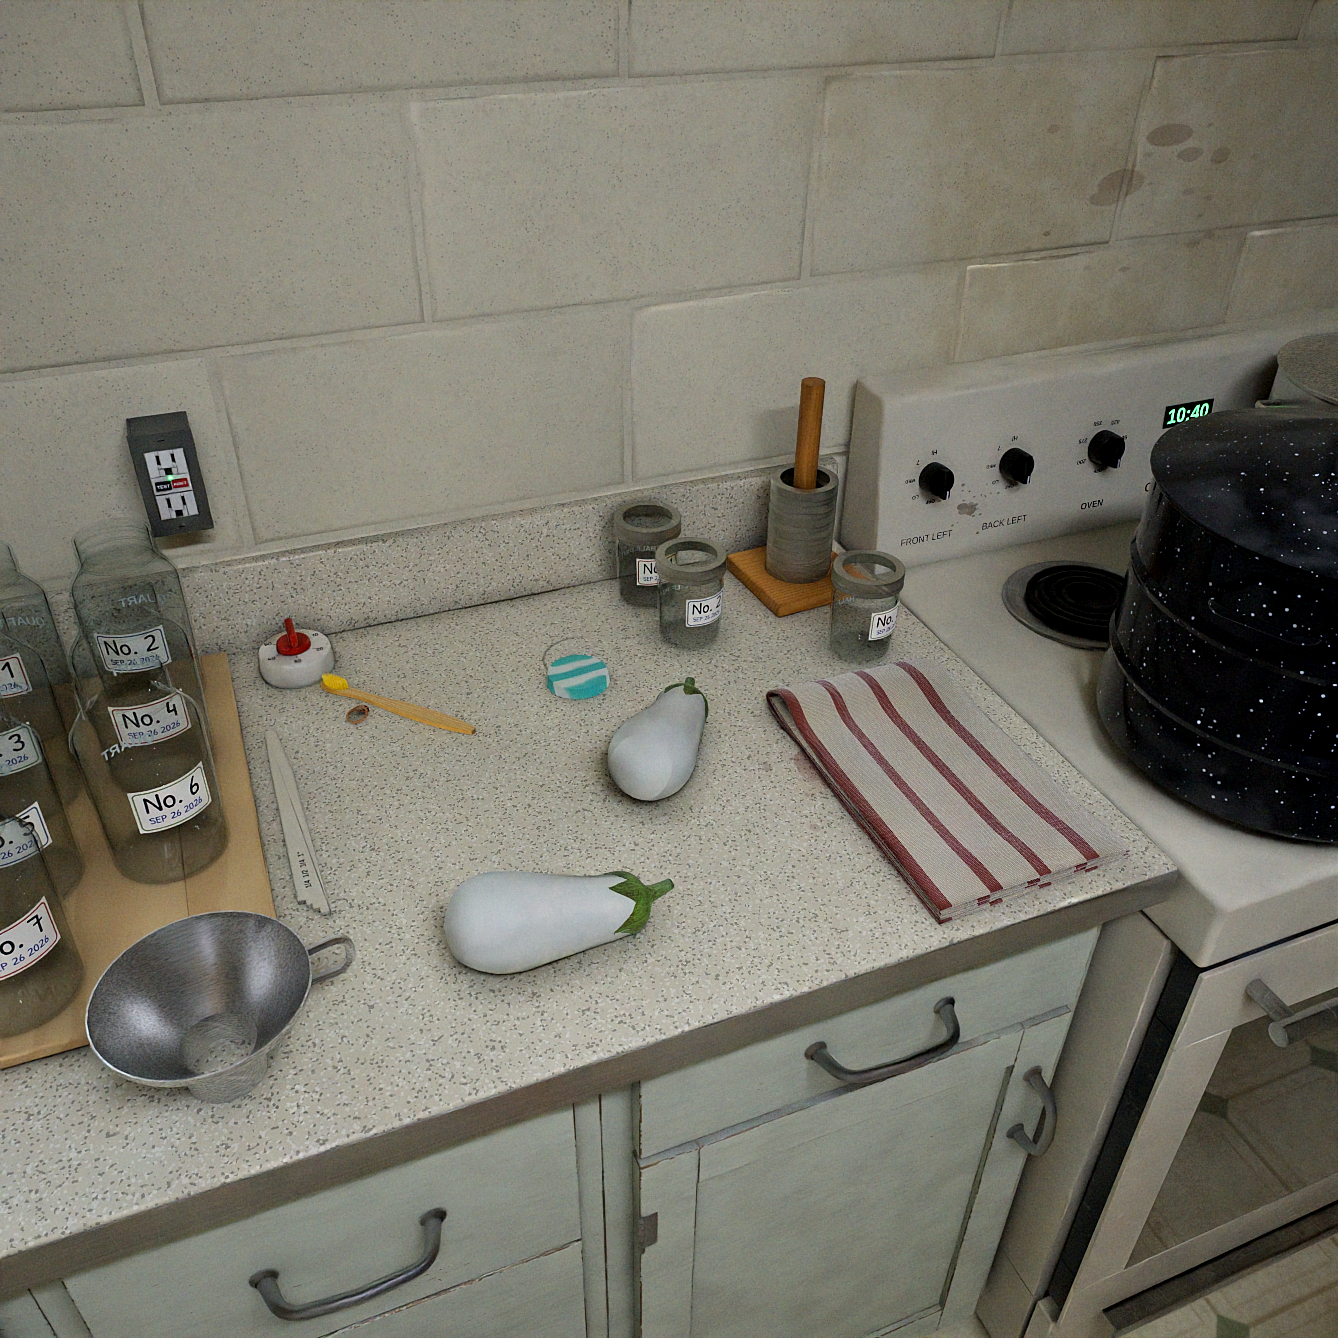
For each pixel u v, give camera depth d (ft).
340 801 3.455
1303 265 5.024
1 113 3.040
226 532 3.864
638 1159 3.327
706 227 3.921
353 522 4.015
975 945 3.099
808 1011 2.970
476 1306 3.369
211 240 3.377
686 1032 2.826
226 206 3.344
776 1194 3.735
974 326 4.550
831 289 4.224
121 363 3.474
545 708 3.830
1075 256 4.553
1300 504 3.053
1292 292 5.085
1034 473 4.684
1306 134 4.651
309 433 3.789
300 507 3.914
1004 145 4.173
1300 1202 4.807
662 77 3.615
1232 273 4.913
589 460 4.232
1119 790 3.592
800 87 3.785
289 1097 2.655
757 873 3.241
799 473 4.198
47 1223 2.410
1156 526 3.340
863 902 3.159
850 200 4.062
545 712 3.813
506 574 4.294
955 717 3.765
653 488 4.382
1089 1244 4.202
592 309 3.936
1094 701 3.956
